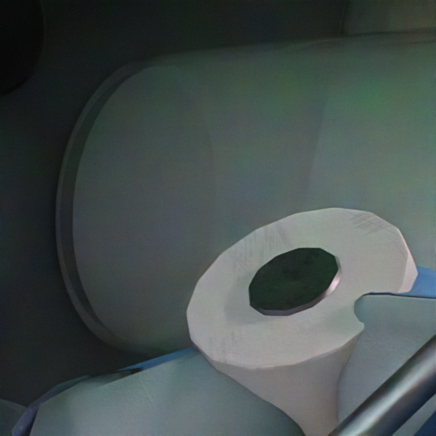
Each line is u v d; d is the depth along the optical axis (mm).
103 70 257
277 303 112
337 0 358
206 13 291
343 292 111
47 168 245
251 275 118
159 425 110
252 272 119
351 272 113
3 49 200
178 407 110
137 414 111
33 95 237
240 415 110
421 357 53
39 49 208
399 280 109
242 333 112
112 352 277
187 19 284
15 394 246
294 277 115
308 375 107
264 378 108
